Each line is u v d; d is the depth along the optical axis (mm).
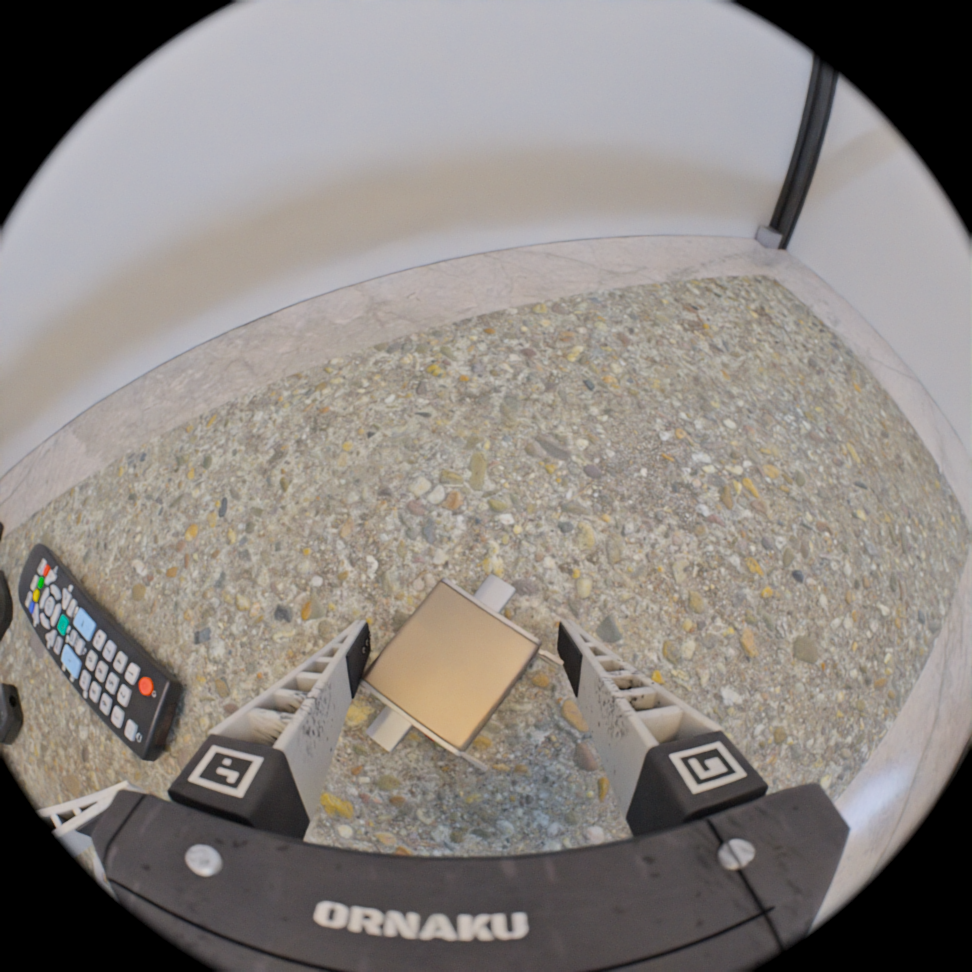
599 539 197
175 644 161
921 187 160
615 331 280
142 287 210
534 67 193
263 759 66
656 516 204
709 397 250
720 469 220
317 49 133
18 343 156
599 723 108
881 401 270
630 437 230
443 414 235
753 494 212
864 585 179
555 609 180
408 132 218
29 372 181
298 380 251
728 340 286
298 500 206
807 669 158
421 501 207
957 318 208
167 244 198
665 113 250
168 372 265
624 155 287
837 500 210
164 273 214
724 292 328
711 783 59
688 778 62
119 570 178
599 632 174
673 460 222
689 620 176
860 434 243
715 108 245
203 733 141
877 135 171
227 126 153
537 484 213
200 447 223
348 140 206
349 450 222
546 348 267
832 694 148
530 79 203
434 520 201
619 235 372
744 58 180
